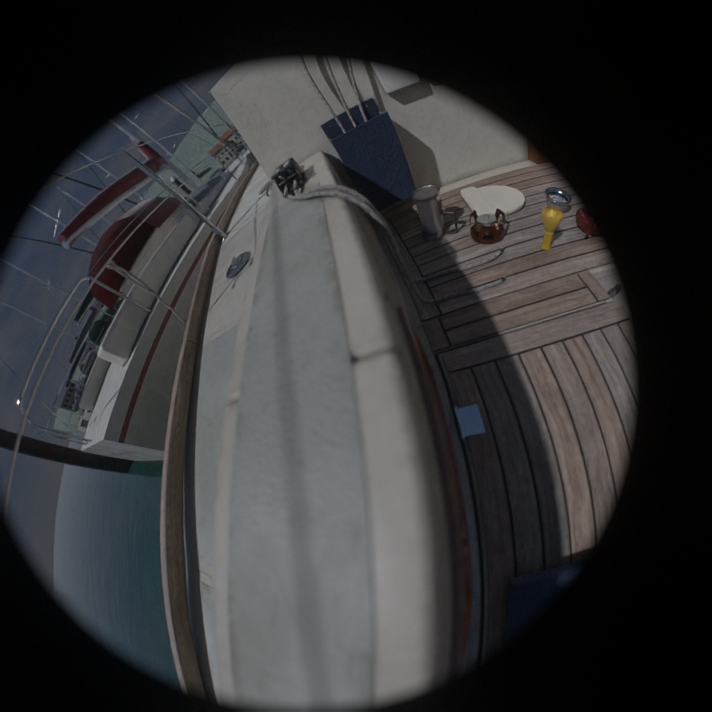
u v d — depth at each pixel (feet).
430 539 0.348
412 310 1.765
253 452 0.681
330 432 0.547
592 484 0.651
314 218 1.059
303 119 1.488
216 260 2.783
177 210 8.225
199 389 1.771
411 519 0.373
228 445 0.775
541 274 1.141
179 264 5.973
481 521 0.994
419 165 1.859
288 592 0.440
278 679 0.332
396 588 0.331
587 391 0.810
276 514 0.548
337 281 0.744
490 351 1.268
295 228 1.143
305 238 1.018
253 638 0.425
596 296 0.836
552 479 0.817
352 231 0.823
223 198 8.099
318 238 0.943
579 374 0.865
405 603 0.309
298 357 0.717
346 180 2.129
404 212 2.221
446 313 1.558
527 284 1.201
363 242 0.795
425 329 1.613
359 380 0.556
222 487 0.715
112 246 9.046
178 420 1.617
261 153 1.811
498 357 1.225
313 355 0.680
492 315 1.326
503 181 1.506
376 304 0.616
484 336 1.331
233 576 0.545
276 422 0.669
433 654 0.237
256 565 0.519
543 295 1.110
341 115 1.431
